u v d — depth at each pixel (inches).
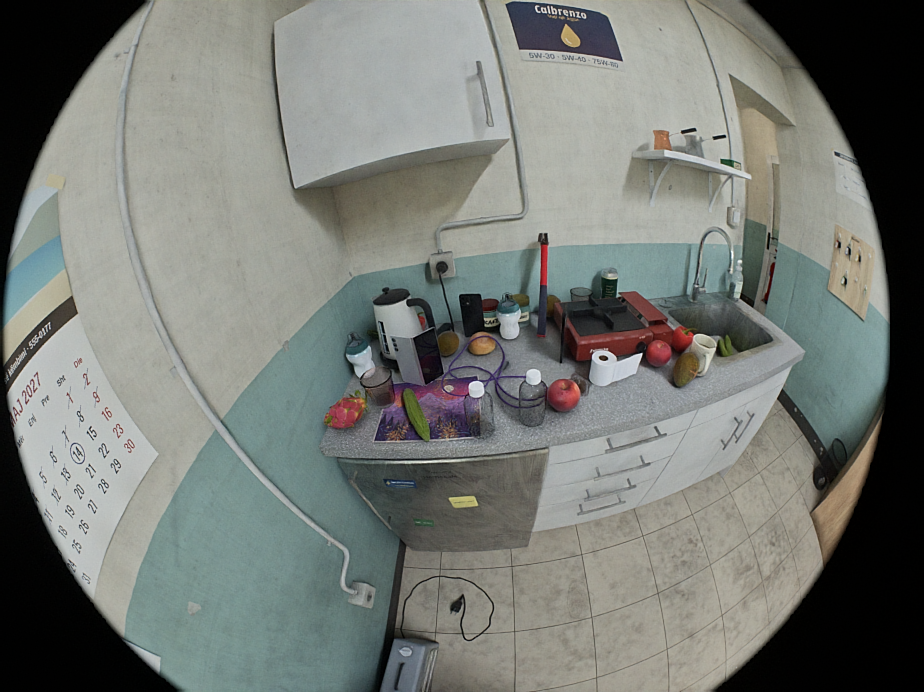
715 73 14.38
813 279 21.96
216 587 7.69
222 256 15.51
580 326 29.67
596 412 22.32
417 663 16.77
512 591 31.69
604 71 22.04
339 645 14.83
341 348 33.96
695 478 31.18
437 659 21.55
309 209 28.01
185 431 10.82
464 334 39.01
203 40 5.97
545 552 36.92
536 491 26.30
